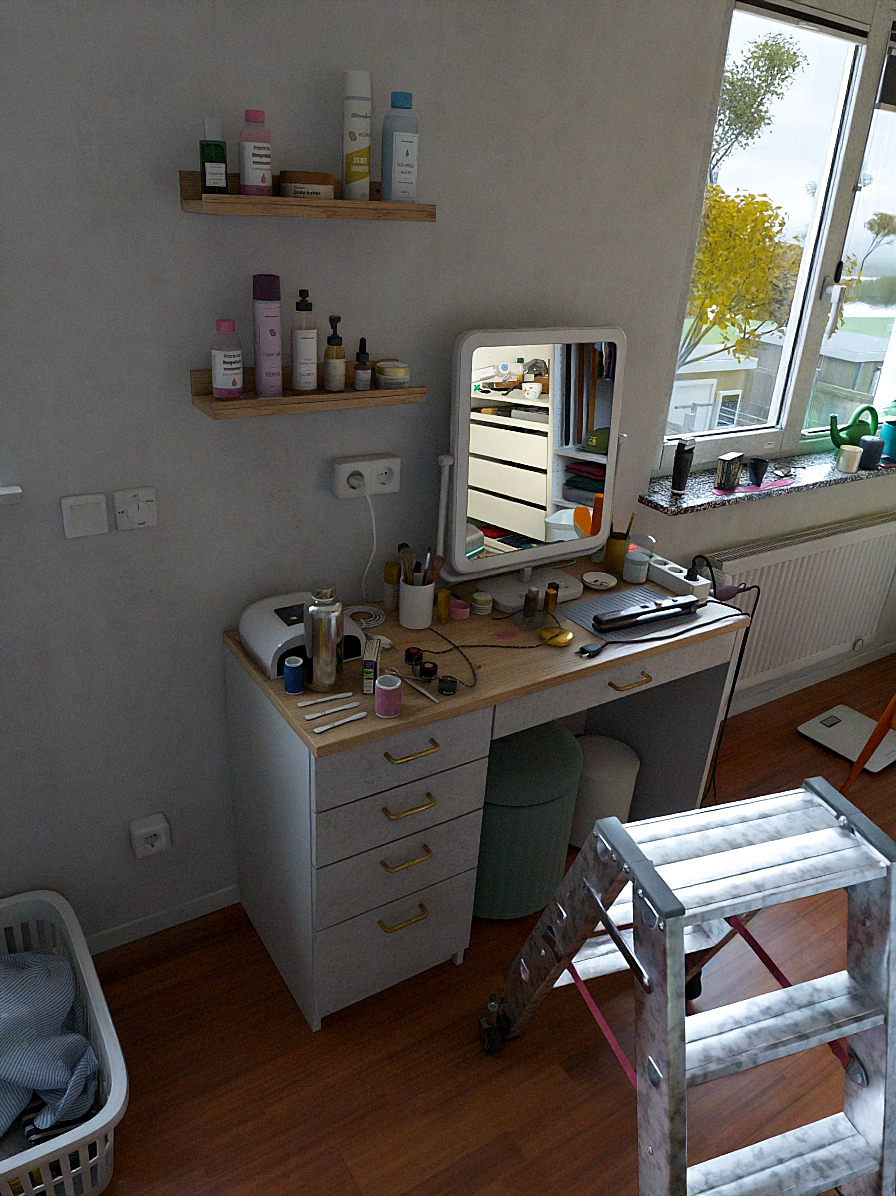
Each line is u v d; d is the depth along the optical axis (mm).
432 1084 1710
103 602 1632
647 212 1953
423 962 1871
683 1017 1159
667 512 2239
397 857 1683
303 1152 1568
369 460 1787
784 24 2068
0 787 1667
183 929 2028
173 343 1510
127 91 1313
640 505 2339
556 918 1474
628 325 2059
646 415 2214
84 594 1606
